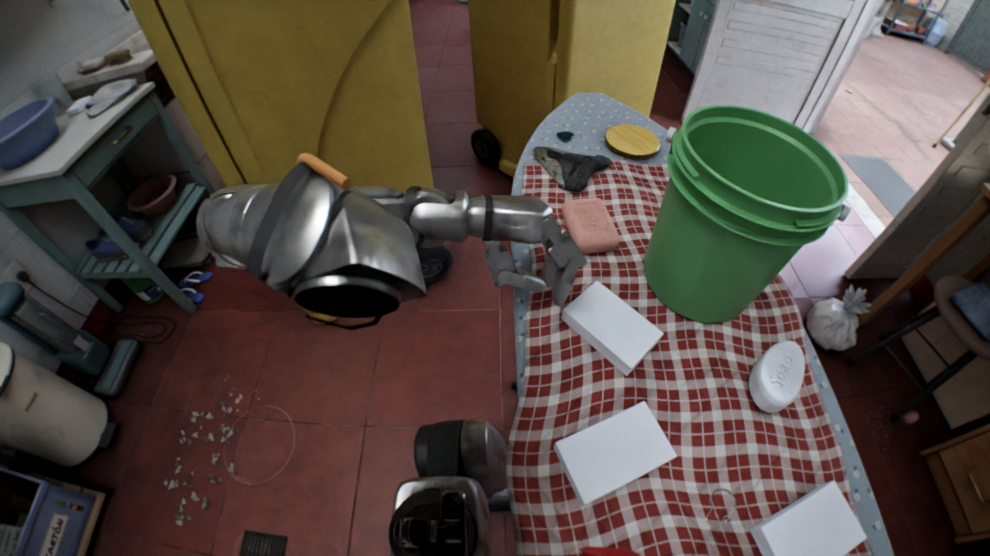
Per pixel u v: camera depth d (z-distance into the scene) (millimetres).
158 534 949
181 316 1478
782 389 357
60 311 1214
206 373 1314
